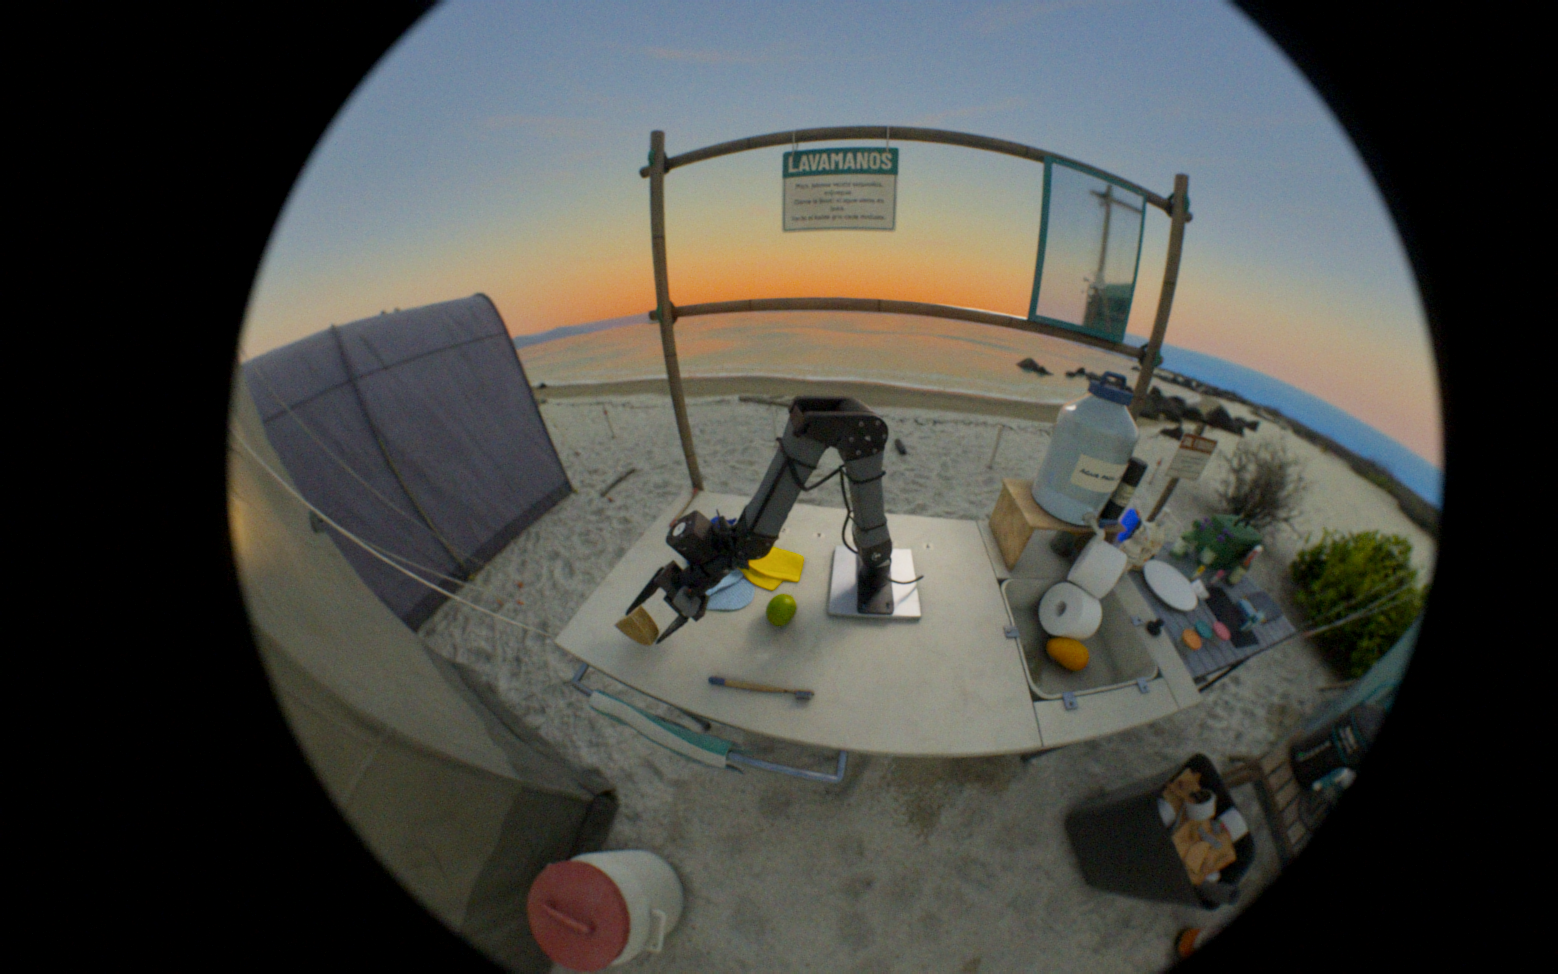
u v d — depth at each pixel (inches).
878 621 20.68
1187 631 15.94
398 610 22.16
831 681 16.45
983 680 15.86
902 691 15.75
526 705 26.08
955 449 118.67
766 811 22.85
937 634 19.46
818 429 13.57
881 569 22.00
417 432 31.29
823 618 20.87
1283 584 33.38
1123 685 12.95
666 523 29.42
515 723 21.63
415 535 29.84
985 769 26.66
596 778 20.93
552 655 35.57
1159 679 12.26
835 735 13.31
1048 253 18.33
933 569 25.28
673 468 98.94
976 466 106.05
